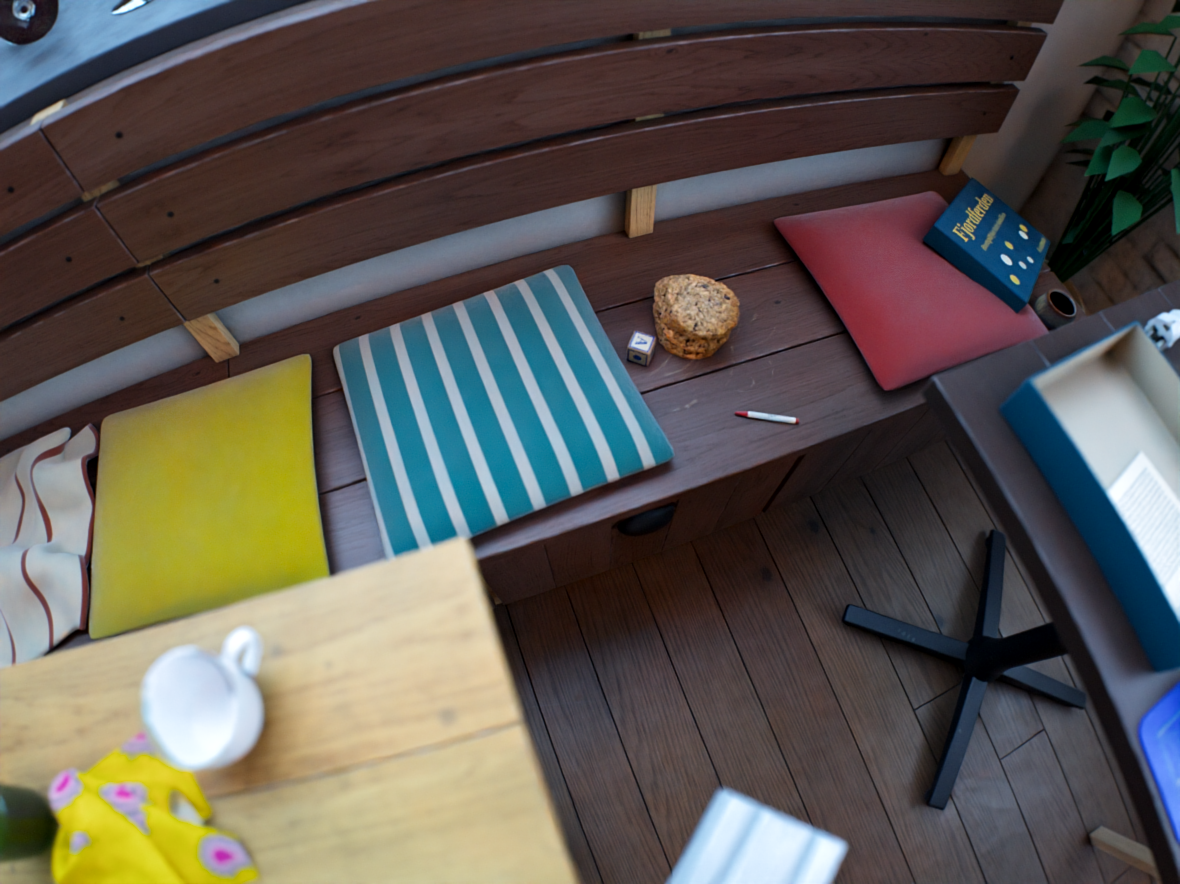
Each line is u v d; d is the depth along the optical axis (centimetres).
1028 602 113.3
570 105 72.0
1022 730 100.6
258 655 36.6
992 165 120.8
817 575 117.4
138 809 31.4
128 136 51.6
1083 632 39.6
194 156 59.1
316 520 74.3
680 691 107.1
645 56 68.9
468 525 73.8
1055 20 85.0
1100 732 98.7
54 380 79.9
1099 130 85.7
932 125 95.2
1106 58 78.8
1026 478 46.1
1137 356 49.5
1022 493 45.4
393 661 39.4
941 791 93.0
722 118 81.6
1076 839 88.4
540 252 99.8
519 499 75.1
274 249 73.7
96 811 29.6
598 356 84.0
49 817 31.3
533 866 33.2
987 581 111.1
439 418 78.5
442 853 33.4
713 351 89.6
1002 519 46.7
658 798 97.8
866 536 121.2
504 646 110.8
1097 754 96.5
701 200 104.0
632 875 91.2
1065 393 49.9
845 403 86.5
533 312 86.5
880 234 95.6
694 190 101.2
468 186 77.7
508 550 76.2
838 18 77.1
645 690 107.2
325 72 56.4
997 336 88.1
